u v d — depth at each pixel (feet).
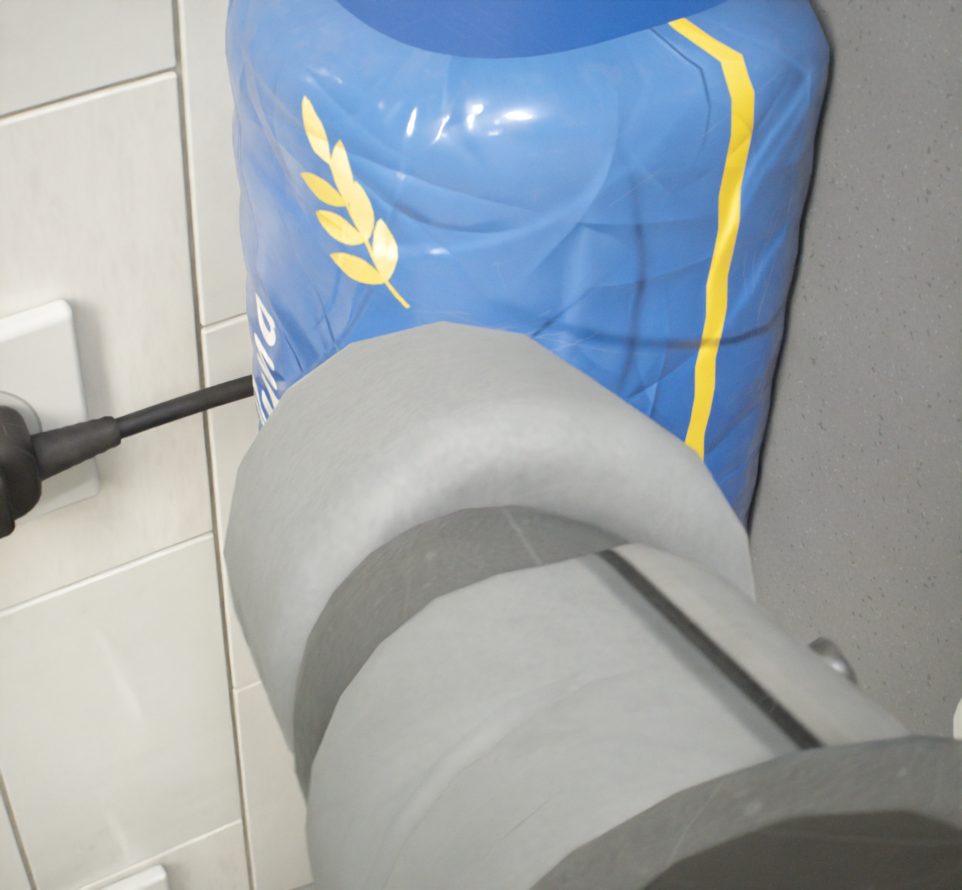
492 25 1.165
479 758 0.174
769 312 1.375
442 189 1.128
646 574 0.204
